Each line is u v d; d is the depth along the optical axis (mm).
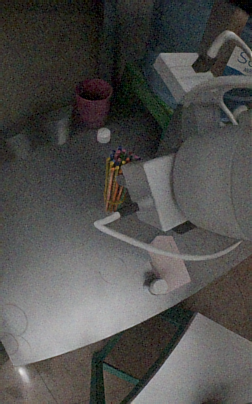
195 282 472
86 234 504
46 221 512
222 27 142
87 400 1016
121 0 321
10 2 246
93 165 553
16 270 478
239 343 398
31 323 444
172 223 166
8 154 564
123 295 466
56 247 495
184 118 137
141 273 479
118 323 448
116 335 1028
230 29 138
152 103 467
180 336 421
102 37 393
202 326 417
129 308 457
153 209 169
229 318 1160
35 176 544
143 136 581
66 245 496
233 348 395
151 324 1168
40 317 449
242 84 65
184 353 400
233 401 343
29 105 555
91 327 445
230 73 262
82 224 510
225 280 1234
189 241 500
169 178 159
